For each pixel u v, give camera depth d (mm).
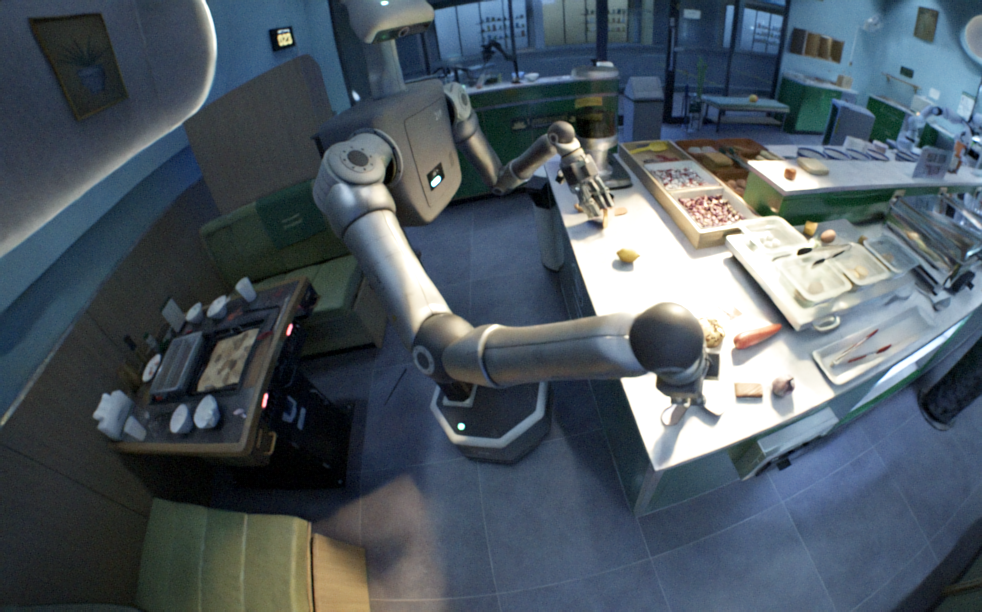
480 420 1224
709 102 4393
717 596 938
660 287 957
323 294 1475
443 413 1235
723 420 665
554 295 2095
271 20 1625
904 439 1313
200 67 952
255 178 1325
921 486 1114
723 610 894
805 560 994
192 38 775
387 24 406
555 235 1764
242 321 905
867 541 995
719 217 1148
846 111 3108
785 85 4484
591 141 1247
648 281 975
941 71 3327
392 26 421
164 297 886
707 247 1092
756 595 922
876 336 806
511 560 1044
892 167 1287
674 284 966
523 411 1262
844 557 968
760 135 4527
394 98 514
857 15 3857
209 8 795
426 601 874
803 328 791
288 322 940
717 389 720
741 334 781
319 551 712
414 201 602
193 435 534
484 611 883
